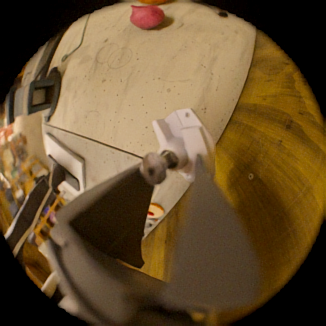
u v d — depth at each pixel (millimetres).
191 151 70
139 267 66
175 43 68
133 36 56
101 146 189
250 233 50
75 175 234
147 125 163
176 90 124
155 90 127
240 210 75
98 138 183
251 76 65
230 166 116
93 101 137
